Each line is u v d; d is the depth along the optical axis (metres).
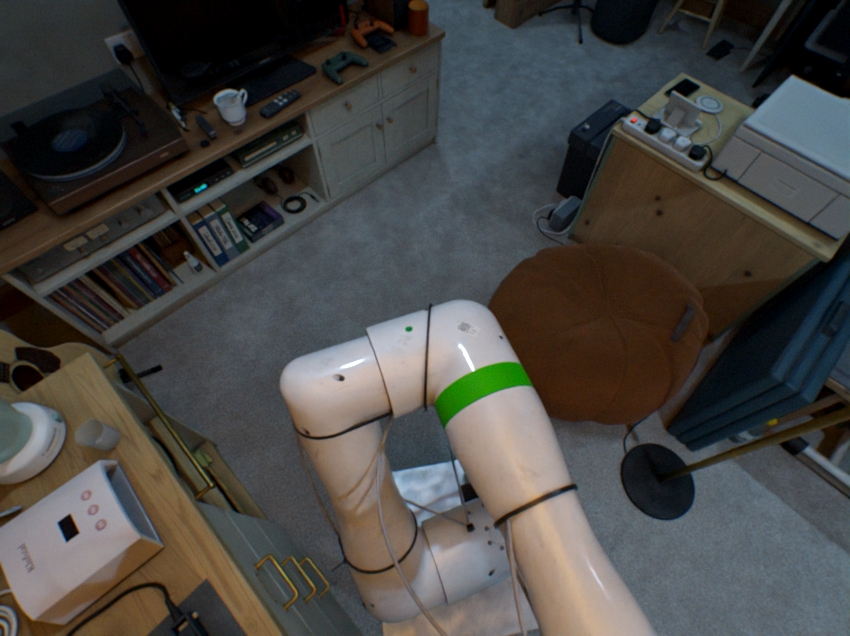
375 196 2.247
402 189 2.278
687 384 1.815
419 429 1.683
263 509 1.528
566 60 2.886
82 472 0.795
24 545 0.722
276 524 1.380
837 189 1.315
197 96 1.651
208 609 0.760
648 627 0.411
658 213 1.713
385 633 0.881
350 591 1.422
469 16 3.097
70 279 1.447
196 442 1.506
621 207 1.820
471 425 0.504
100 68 1.543
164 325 1.852
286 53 1.692
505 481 0.473
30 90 1.447
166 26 1.357
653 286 1.570
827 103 1.443
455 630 0.888
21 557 0.713
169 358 1.782
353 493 0.599
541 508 0.457
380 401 0.549
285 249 2.065
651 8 2.828
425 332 0.557
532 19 3.110
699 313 1.471
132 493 0.838
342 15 1.823
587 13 3.177
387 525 0.646
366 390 0.538
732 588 1.468
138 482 0.855
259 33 1.571
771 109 1.416
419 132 2.287
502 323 1.663
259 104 1.643
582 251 1.763
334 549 1.477
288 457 1.614
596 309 1.637
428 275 2.026
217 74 1.557
